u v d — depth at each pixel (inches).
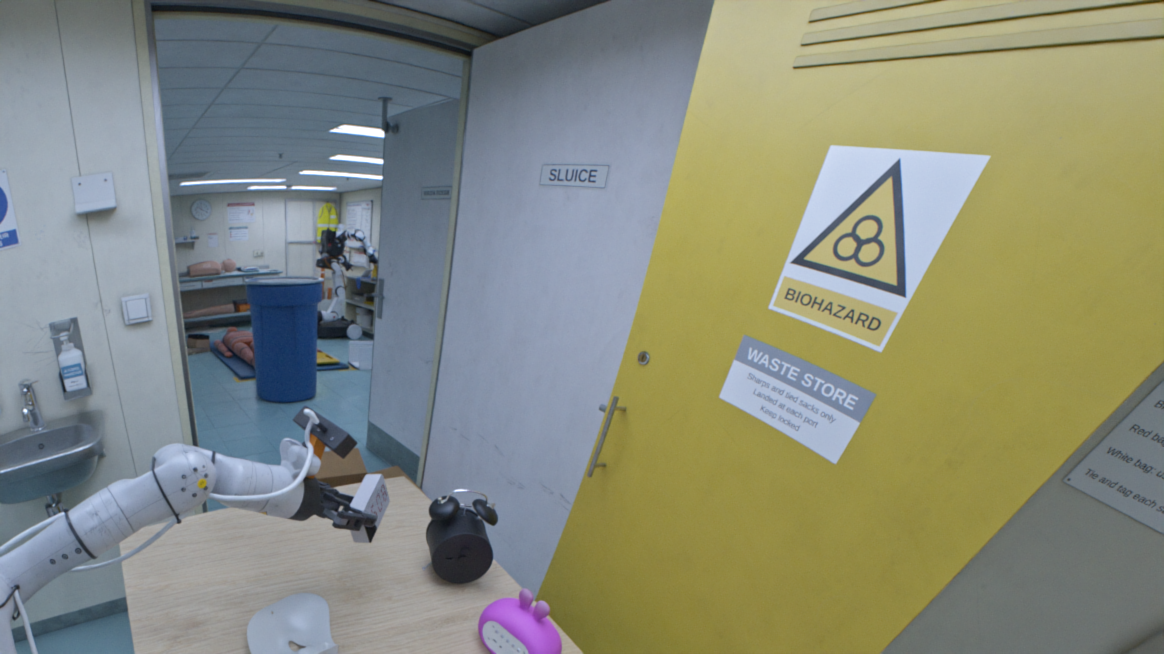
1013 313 6.53
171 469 20.85
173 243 42.80
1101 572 9.66
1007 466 8.22
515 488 57.16
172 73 42.54
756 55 9.35
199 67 41.68
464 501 68.68
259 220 217.03
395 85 49.26
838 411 14.06
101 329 45.82
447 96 51.68
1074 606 11.07
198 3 23.56
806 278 12.86
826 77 7.86
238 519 40.85
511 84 29.82
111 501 20.82
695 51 15.89
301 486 25.61
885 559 13.88
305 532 39.32
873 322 11.07
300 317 122.66
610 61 21.04
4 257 35.94
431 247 68.64
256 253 230.89
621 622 32.82
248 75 45.80
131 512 21.26
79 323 44.35
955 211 6.76
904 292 9.48
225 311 233.25
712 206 15.13
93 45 24.02
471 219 44.83
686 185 15.70
